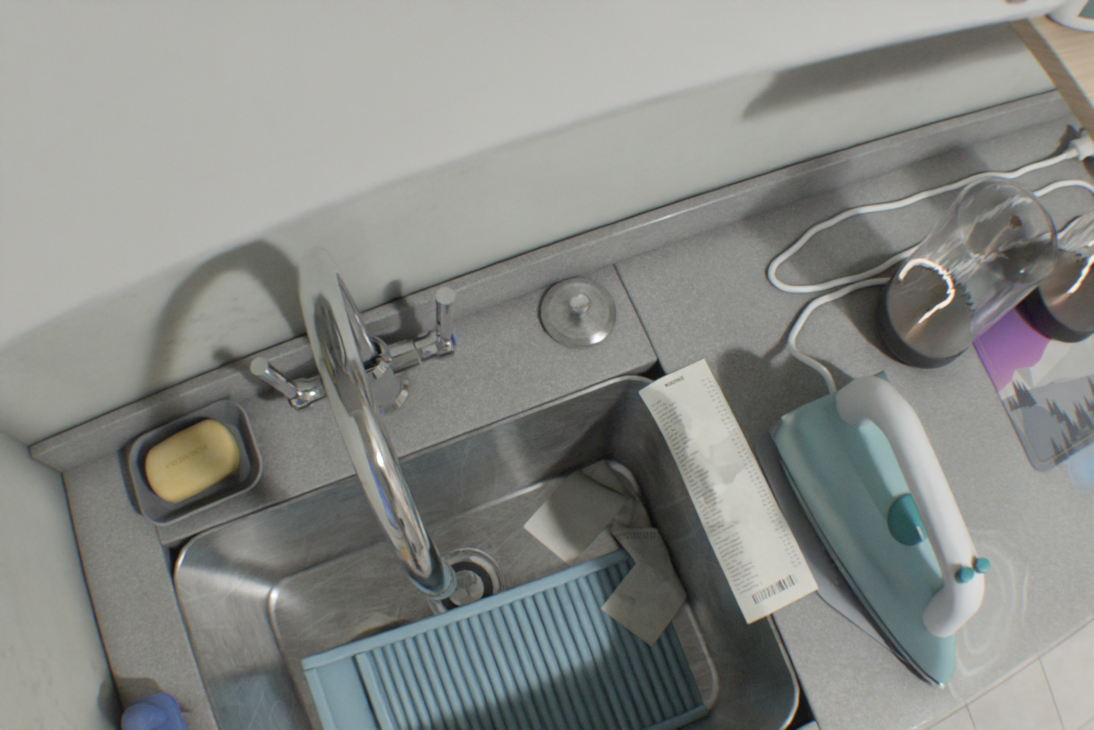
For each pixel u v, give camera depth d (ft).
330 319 1.425
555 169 2.093
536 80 0.396
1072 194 2.771
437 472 2.654
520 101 0.407
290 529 2.617
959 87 2.443
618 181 2.268
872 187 2.750
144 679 2.224
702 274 2.635
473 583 3.077
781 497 2.400
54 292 0.386
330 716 2.864
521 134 0.436
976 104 2.609
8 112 0.270
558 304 2.573
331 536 2.847
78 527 2.366
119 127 0.309
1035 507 2.389
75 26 0.252
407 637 2.970
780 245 2.671
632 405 2.714
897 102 2.402
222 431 2.343
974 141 2.793
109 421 2.272
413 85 0.366
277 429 2.473
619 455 3.158
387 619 3.042
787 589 2.321
